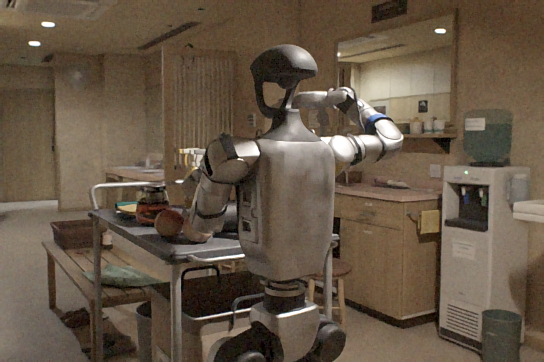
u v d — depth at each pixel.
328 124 1.416
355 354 2.727
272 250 1.029
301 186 1.050
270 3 4.423
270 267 1.048
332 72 4.212
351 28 3.991
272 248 1.028
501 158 2.937
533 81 2.757
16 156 9.344
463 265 2.773
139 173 6.429
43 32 6.442
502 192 2.647
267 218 1.019
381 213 3.128
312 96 1.394
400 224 2.997
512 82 2.860
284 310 1.088
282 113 1.073
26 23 5.943
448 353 2.739
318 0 4.333
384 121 1.298
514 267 2.741
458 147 3.185
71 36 6.692
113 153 8.113
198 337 1.319
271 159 1.011
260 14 4.468
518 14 2.814
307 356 1.252
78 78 7.851
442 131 3.155
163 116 4.581
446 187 2.863
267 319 1.078
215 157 1.001
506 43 2.882
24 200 9.460
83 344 2.860
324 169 1.088
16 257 4.970
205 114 4.774
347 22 4.028
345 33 4.054
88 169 8.248
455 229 2.812
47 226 6.742
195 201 1.150
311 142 1.074
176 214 1.398
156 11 5.374
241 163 0.996
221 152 0.998
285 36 4.520
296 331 1.083
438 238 3.161
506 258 2.701
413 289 3.080
